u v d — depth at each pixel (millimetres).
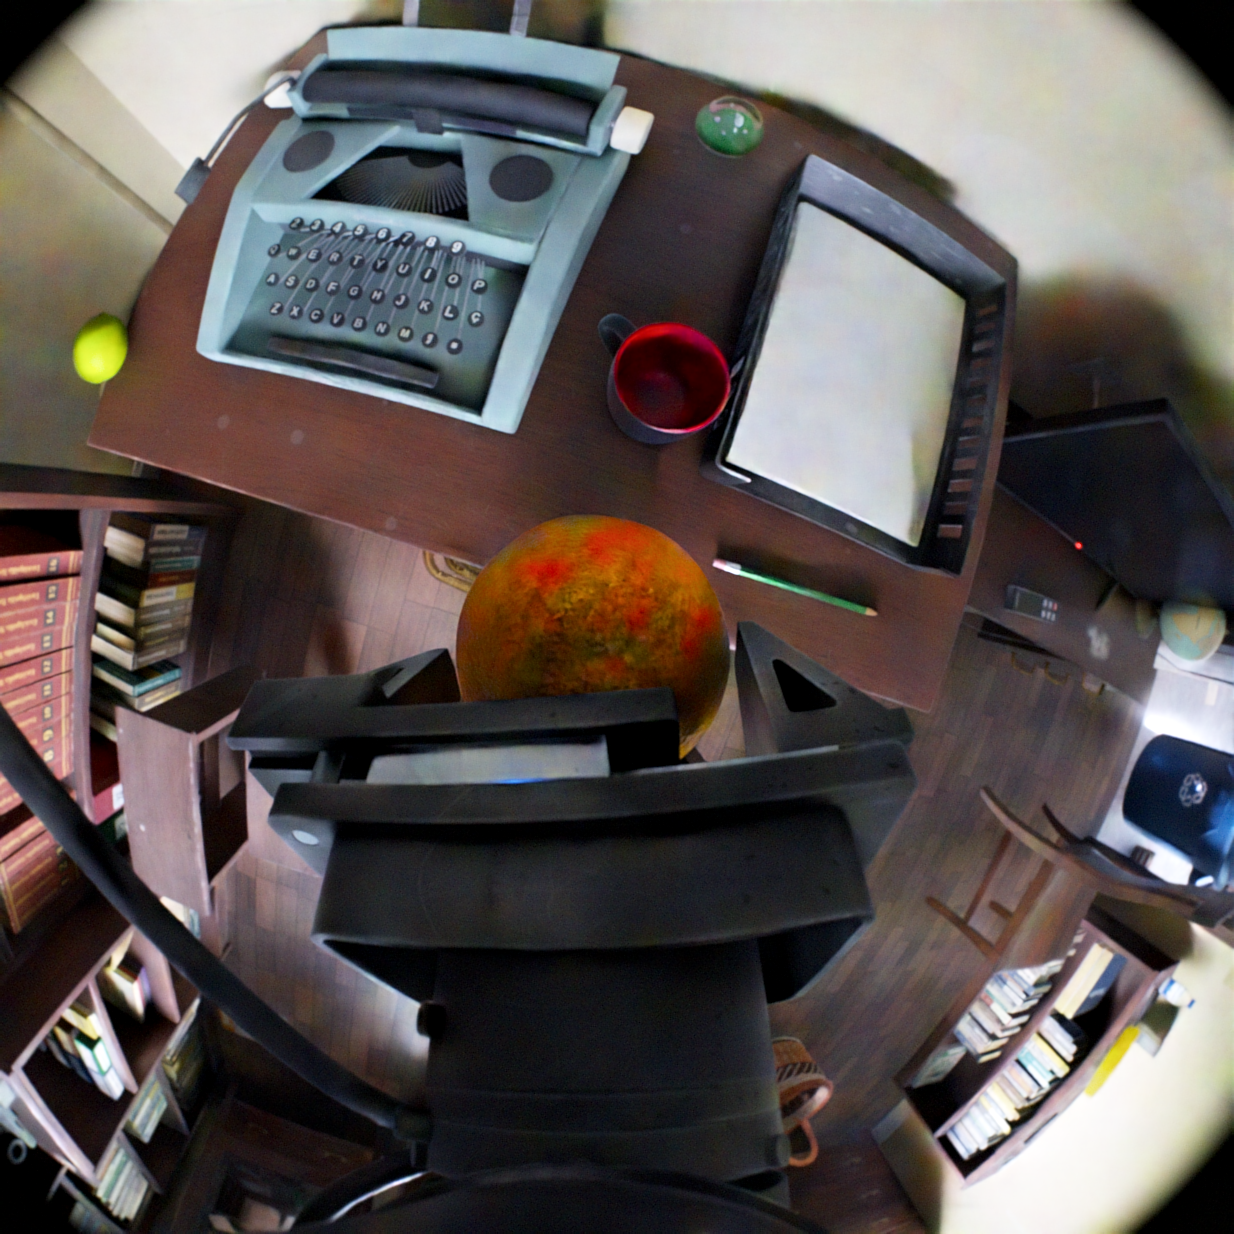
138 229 627
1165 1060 694
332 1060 58
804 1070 1357
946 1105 1490
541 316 355
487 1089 51
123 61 246
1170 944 983
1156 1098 612
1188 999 727
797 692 129
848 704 115
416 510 434
